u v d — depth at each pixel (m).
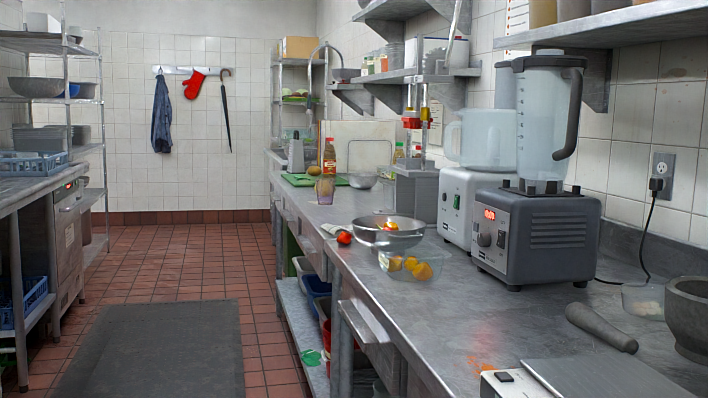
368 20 3.300
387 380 1.172
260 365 2.900
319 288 3.131
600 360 0.775
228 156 6.218
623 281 1.362
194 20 5.930
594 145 1.692
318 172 3.109
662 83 1.432
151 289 4.036
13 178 2.983
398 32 3.352
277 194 3.190
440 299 1.202
